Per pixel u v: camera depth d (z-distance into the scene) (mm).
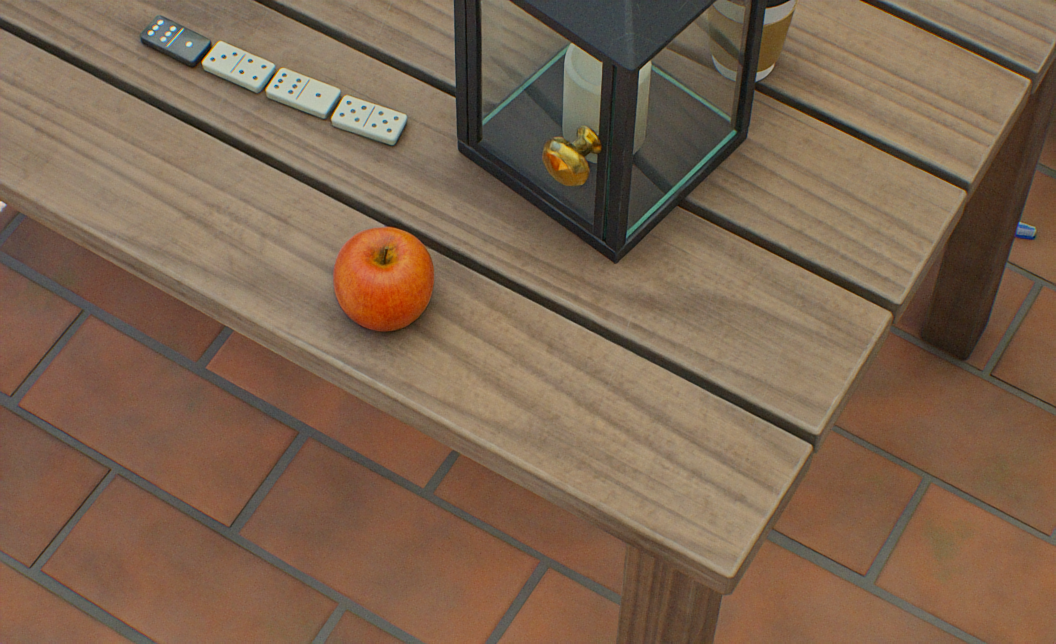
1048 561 2169
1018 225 2376
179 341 2306
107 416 2254
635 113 1336
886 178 1497
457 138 1494
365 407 2264
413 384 1406
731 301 1442
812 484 2216
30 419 2255
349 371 1412
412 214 1478
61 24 1569
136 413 2257
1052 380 2284
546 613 2138
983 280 2177
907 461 2233
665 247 1465
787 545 2182
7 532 2180
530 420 1392
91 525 2185
